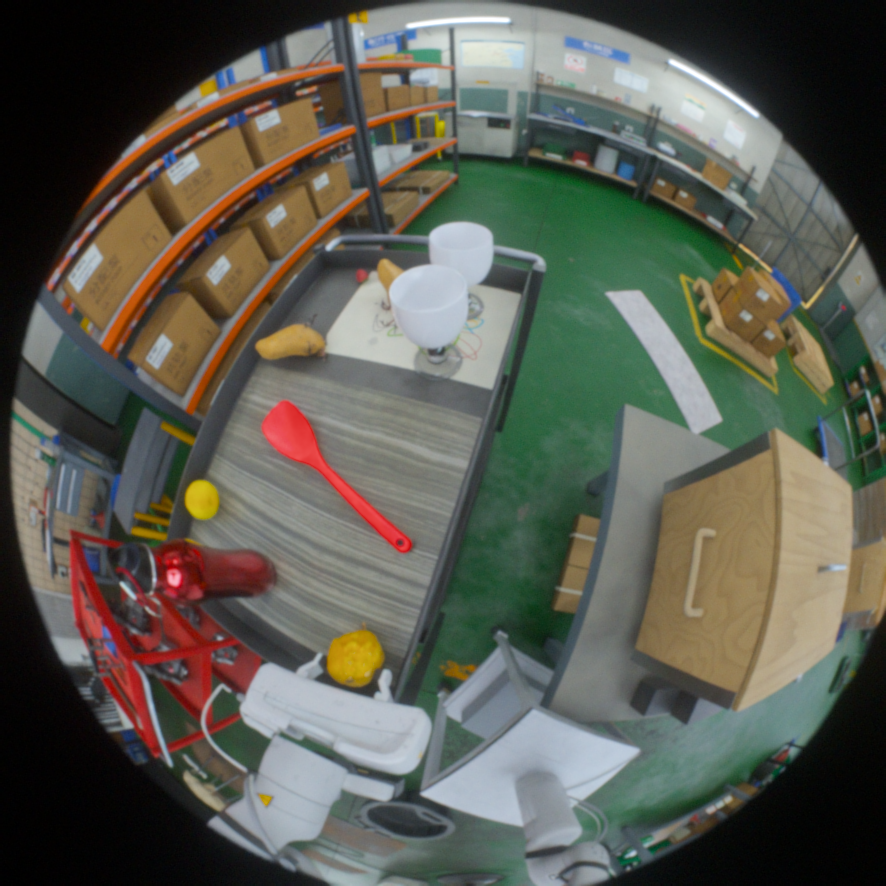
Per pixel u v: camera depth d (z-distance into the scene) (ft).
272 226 2.399
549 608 3.334
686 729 2.286
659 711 1.087
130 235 0.641
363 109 2.044
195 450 1.132
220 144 0.834
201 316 2.103
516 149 7.760
